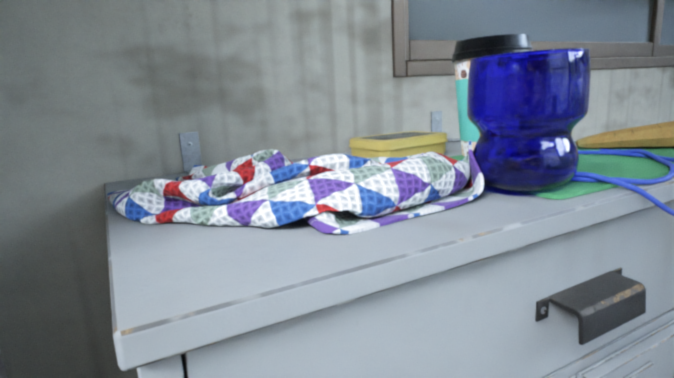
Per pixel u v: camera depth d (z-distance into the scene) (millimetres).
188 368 190
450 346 270
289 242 253
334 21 625
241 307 184
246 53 572
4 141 464
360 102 668
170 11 520
